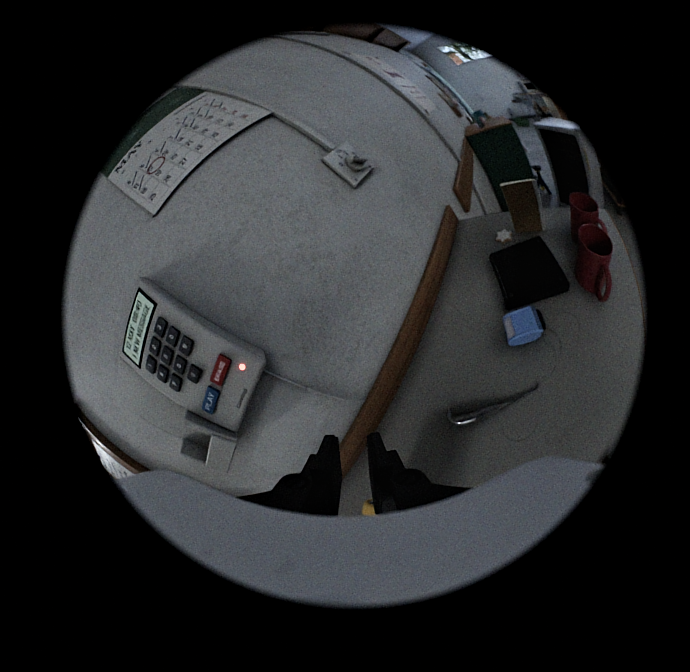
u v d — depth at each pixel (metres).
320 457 0.056
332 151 0.231
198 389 0.140
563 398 0.111
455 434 0.229
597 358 0.074
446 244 0.431
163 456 0.110
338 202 0.266
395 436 0.310
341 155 0.241
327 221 0.261
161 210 0.113
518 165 0.591
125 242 0.081
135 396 0.089
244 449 0.211
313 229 0.250
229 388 0.159
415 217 0.375
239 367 0.165
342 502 0.274
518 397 0.176
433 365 0.339
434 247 0.409
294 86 0.147
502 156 0.627
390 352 0.358
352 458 0.325
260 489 0.220
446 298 0.395
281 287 0.236
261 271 0.218
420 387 0.335
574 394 0.096
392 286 0.350
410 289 0.381
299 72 0.125
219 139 0.124
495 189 0.941
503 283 0.270
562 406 0.107
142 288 0.100
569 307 0.149
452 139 0.541
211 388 0.145
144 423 0.102
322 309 0.274
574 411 0.083
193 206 0.144
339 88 0.202
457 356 0.308
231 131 0.129
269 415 0.238
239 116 0.123
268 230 0.214
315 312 0.268
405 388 0.361
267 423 0.236
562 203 0.577
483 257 0.353
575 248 0.143
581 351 0.109
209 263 0.176
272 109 0.146
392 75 0.283
